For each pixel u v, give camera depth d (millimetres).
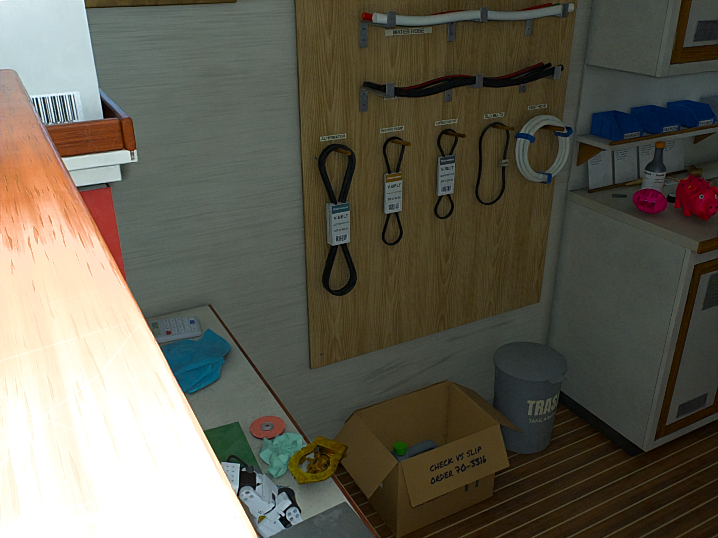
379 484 2061
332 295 2191
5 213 158
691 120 2537
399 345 2438
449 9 2002
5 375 98
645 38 2116
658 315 2295
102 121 728
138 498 76
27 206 162
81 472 80
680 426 2527
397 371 2482
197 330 1828
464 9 2026
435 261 2349
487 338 2651
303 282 2136
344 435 2257
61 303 118
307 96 1890
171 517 73
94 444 84
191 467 80
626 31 2172
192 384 1605
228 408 1538
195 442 85
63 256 136
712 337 2402
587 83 2384
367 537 955
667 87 2589
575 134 2455
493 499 2345
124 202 1771
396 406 2371
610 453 2558
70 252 138
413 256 2293
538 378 2398
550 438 2595
